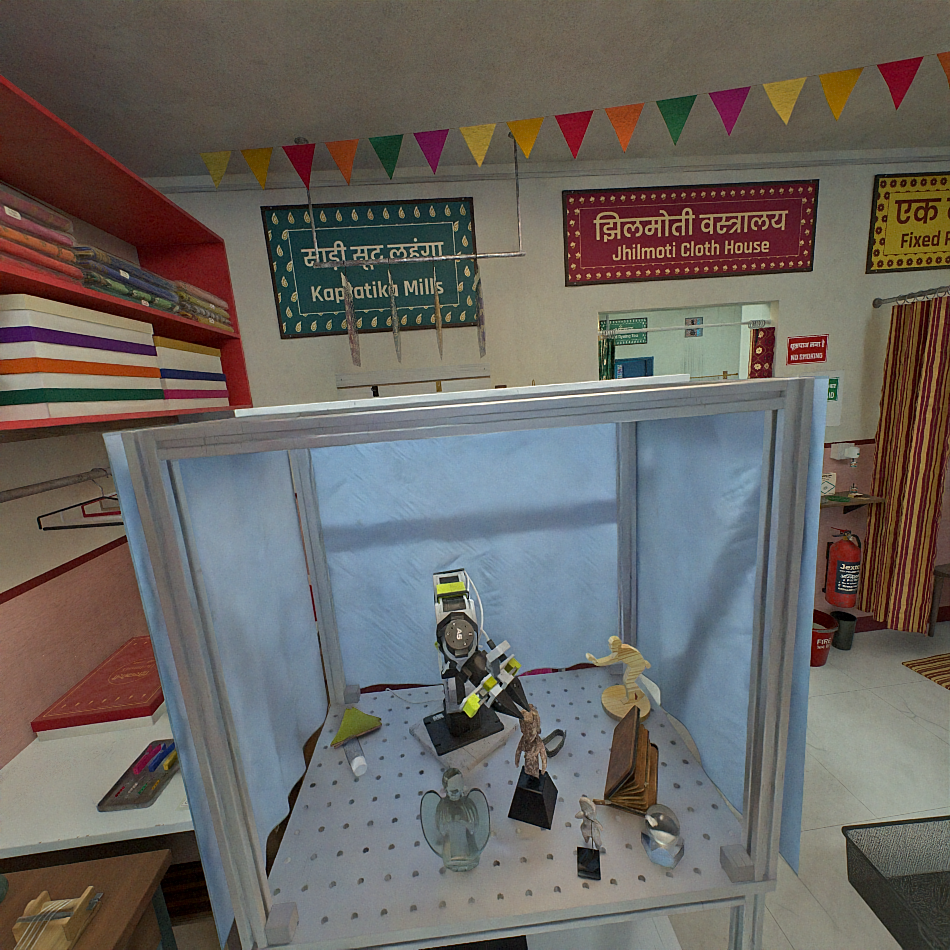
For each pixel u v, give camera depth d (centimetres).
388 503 121.4
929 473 216.9
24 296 96.8
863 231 226.8
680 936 133.4
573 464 123.5
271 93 146.8
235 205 197.9
